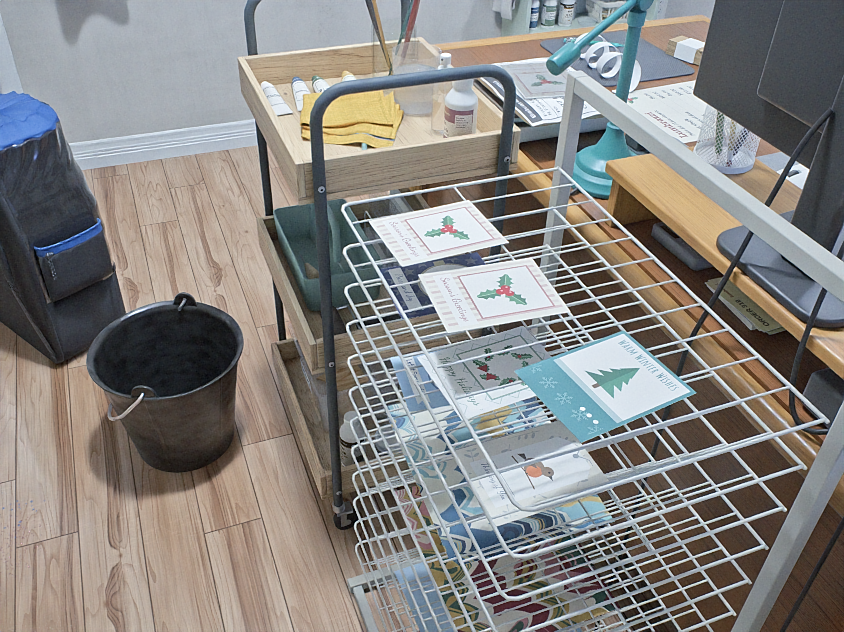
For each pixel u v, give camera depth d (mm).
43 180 1759
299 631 1454
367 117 1335
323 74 1492
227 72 2751
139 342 1762
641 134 903
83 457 1758
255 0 1383
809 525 792
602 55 1556
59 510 1647
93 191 2645
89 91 2625
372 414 1056
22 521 1623
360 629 1460
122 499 1673
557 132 1361
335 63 1488
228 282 2274
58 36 2495
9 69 2487
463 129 1231
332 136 1312
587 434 697
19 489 1686
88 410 1869
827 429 828
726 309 1014
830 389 833
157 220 2517
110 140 2737
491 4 2954
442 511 1012
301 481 1723
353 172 1165
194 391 1549
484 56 1668
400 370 940
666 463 758
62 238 1812
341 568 1558
